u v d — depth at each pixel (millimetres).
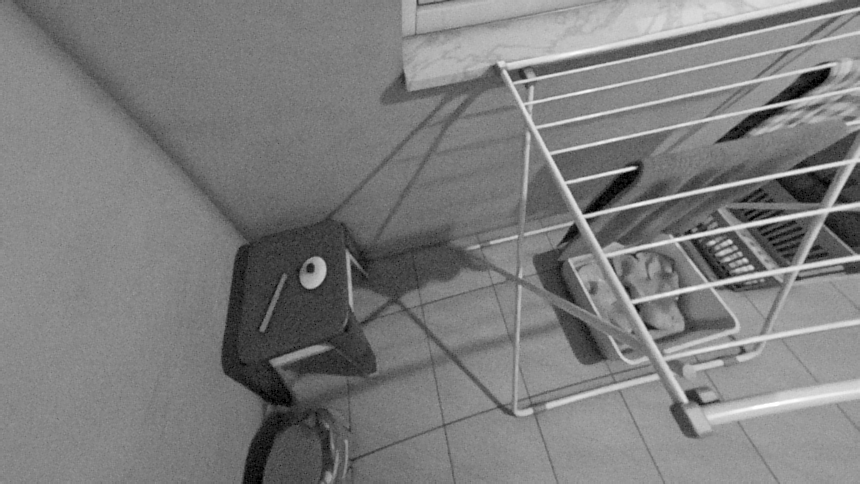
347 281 837
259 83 609
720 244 1401
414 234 1274
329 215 1012
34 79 459
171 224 665
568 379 1156
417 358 1180
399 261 1368
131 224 568
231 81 593
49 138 463
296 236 877
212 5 496
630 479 1035
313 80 631
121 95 570
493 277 1335
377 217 1098
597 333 1170
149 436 562
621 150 1166
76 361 460
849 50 1024
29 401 409
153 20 496
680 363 400
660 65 866
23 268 415
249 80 599
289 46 569
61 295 450
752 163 572
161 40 518
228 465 776
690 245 1424
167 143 662
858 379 388
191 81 577
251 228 956
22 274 413
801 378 1193
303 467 779
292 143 743
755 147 550
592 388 1145
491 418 1095
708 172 571
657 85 928
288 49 572
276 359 802
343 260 841
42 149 452
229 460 781
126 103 582
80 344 466
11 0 453
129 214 567
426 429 1078
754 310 1297
